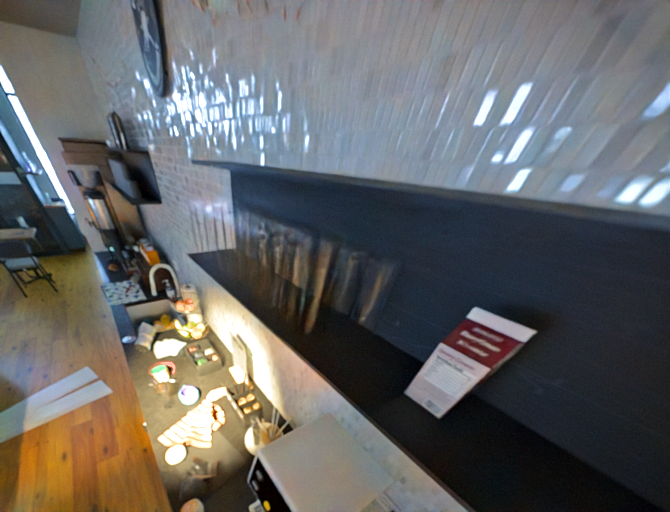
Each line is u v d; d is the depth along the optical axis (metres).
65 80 2.068
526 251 0.287
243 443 1.099
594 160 0.230
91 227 2.763
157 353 1.543
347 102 0.398
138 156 1.687
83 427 2.112
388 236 0.419
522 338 0.264
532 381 0.328
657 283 0.224
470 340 0.294
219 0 0.545
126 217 2.473
